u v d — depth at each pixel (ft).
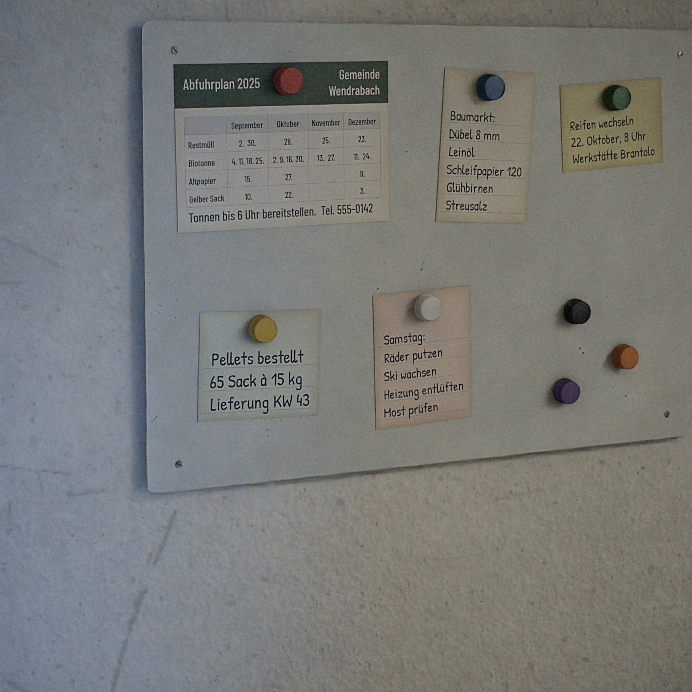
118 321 4.982
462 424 5.499
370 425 5.353
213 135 4.977
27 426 4.910
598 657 5.931
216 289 5.058
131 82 4.888
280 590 5.349
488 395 5.525
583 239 5.592
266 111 5.037
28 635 5.008
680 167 5.717
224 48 4.953
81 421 4.979
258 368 5.153
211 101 4.958
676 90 5.662
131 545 5.107
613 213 5.627
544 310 5.568
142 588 5.144
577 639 5.880
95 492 5.032
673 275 5.772
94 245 4.915
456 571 5.622
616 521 5.874
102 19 4.823
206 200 4.998
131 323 5.000
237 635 5.307
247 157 5.033
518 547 5.714
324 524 5.381
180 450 5.086
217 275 5.052
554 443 5.665
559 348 5.616
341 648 5.477
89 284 4.926
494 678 5.754
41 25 4.750
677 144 5.697
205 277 5.037
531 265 5.520
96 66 4.836
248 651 5.332
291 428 5.235
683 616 6.068
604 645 5.934
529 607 5.771
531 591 5.765
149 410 5.024
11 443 4.897
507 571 5.709
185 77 4.912
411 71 5.226
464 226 5.390
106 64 4.848
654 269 5.734
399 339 5.348
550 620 5.817
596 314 5.659
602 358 5.697
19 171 4.787
